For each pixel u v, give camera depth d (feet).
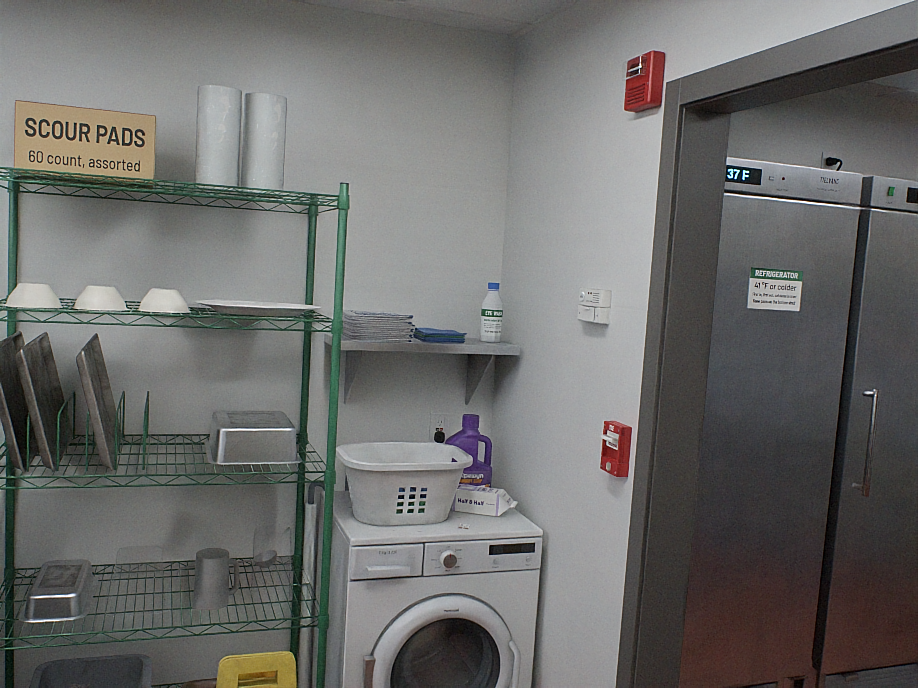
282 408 9.241
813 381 8.513
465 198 9.660
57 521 8.614
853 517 8.886
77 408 8.560
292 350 9.208
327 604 7.824
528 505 8.990
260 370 9.119
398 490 8.126
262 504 9.284
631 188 7.164
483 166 9.689
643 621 6.839
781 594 8.681
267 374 9.148
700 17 6.281
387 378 9.593
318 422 9.389
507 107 9.705
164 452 8.886
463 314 9.806
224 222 8.830
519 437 9.268
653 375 6.679
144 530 8.905
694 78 6.257
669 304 6.592
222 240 8.844
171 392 8.843
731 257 8.031
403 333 8.732
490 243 9.819
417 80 9.330
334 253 9.242
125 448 8.754
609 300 7.433
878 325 8.711
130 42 8.349
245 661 7.113
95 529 8.743
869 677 9.490
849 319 8.801
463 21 9.180
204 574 7.771
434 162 9.496
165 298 7.373
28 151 7.027
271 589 9.421
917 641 9.400
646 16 7.005
